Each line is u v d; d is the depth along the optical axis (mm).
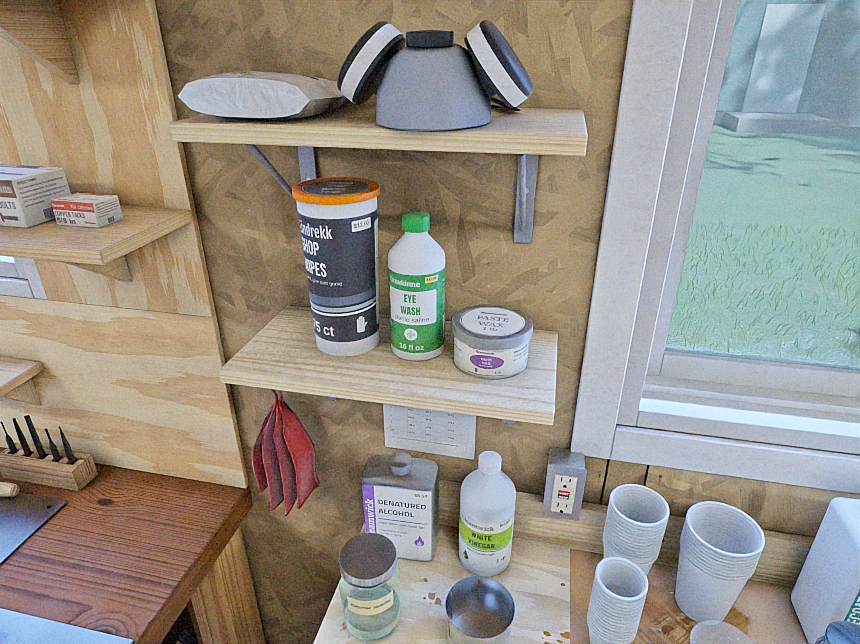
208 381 982
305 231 679
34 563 933
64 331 1005
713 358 888
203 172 820
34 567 926
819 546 789
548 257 762
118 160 826
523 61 663
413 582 897
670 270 838
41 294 980
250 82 548
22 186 741
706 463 837
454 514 984
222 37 728
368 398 681
